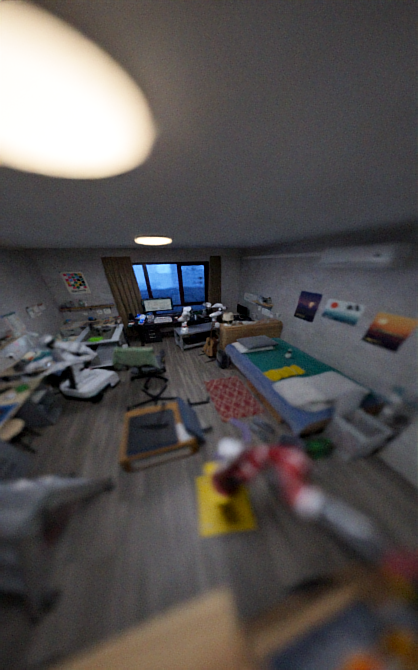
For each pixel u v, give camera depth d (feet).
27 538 3.008
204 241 8.801
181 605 3.412
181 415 5.617
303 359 9.338
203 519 4.521
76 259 11.964
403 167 1.977
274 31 0.782
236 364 10.091
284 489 2.207
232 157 1.725
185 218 4.098
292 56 0.879
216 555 3.985
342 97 1.107
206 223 4.675
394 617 1.572
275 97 1.099
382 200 3.088
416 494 4.949
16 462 5.239
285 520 4.501
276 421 7.273
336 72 0.959
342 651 1.964
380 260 5.639
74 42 0.760
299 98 1.109
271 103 1.140
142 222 4.421
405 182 2.370
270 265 11.631
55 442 6.584
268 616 2.747
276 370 8.416
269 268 11.785
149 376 9.718
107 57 0.866
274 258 11.144
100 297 13.698
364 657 1.933
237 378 9.961
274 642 2.018
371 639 2.023
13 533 2.962
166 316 14.631
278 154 1.691
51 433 6.938
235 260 14.872
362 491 5.034
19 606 3.432
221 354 10.465
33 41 0.713
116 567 3.852
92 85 0.872
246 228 5.501
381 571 1.510
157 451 5.322
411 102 1.152
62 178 2.083
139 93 1.056
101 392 9.097
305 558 3.922
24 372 6.805
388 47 0.849
